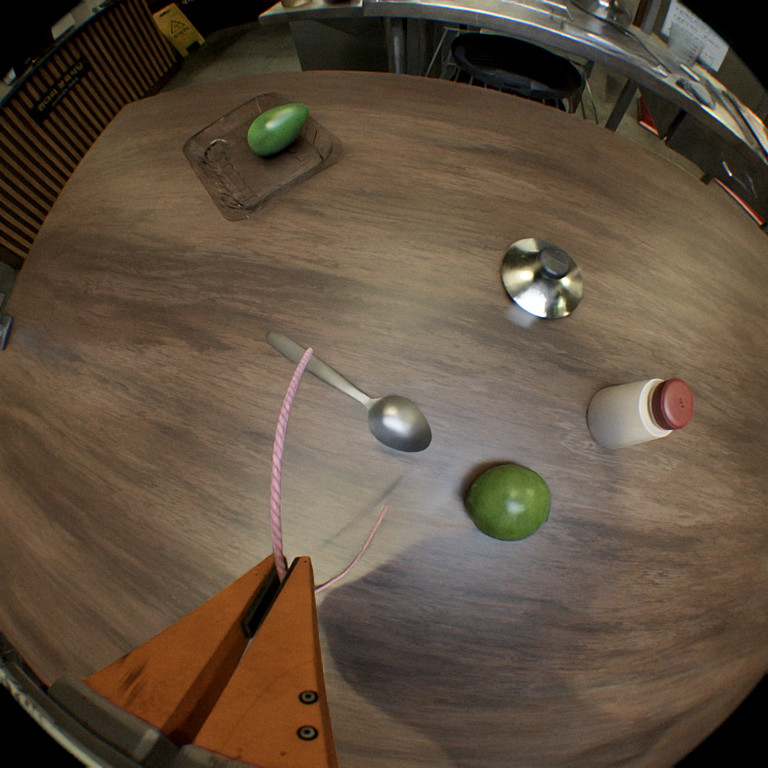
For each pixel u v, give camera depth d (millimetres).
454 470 313
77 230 414
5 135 613
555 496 302
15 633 280
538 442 312
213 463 328
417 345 337
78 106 1031
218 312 357
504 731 248
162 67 1468
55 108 868
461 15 355
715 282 329
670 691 222
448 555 299
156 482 328
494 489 258
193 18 1540
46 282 400
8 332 387
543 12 311
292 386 117
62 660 276
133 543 316
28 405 361
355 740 258
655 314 327
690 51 270
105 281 383
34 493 334
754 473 276
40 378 366
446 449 317
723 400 301
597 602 275
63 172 1212
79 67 807
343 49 876
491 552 297
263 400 336
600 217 353
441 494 310
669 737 181
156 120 452
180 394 343
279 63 1511
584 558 287
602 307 332
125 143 449
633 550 282
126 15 788
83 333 371
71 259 401
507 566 293
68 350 369
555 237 350
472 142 382
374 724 263
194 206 391
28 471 341
